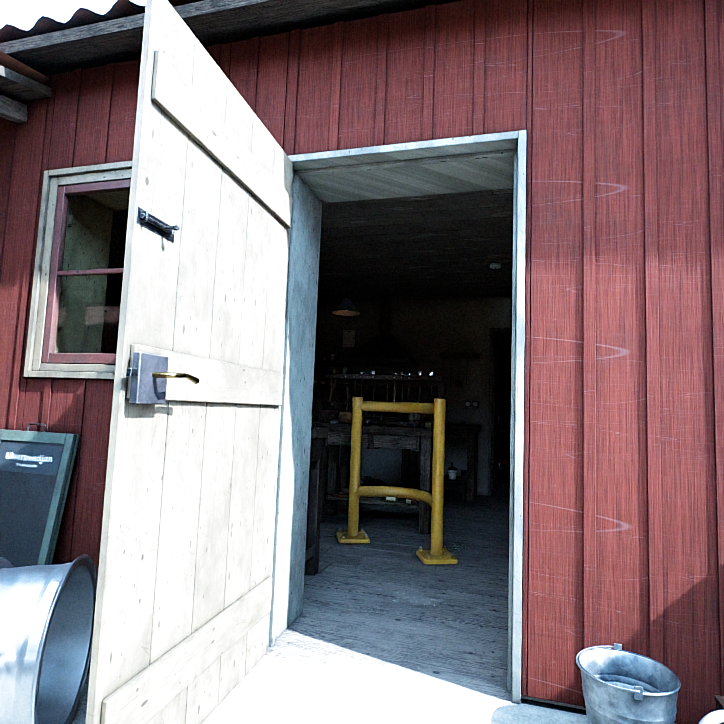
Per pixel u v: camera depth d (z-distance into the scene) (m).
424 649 2.103
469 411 6.304
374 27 2.154
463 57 2.033
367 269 5.327
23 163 2.628
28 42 2.326
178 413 1.397
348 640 2.158
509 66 1.978
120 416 1.176
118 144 2.469
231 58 2.338
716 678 1.602
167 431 1.350
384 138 2.092
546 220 1.882
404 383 4.703
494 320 6.330
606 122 1.859
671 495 1.685
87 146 2.522
